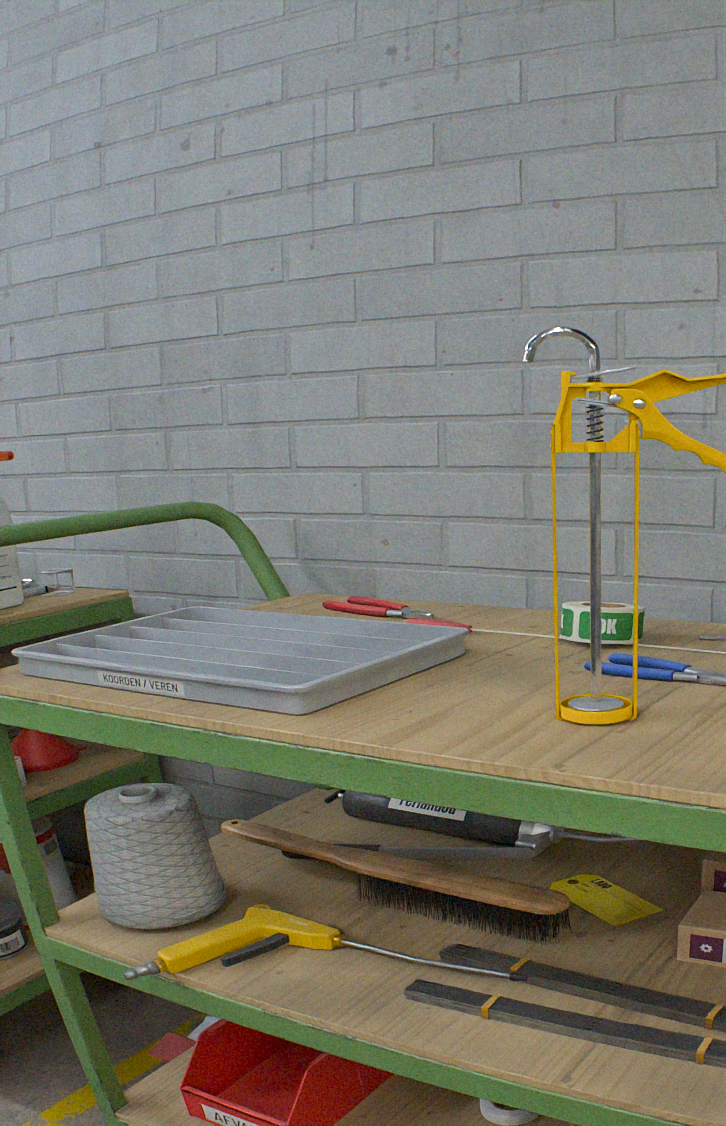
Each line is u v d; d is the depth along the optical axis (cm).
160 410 136.1
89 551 151.3
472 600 126.4
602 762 65.9
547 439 115.0
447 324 114.7
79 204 129.9
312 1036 84.2
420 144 107.5
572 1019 81.9
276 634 97.9
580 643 100.0
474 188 107.2
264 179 117.0
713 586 113.5
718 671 89.1
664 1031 80.0
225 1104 102.9
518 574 122.6
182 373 132.4
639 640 98.8
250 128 115.1
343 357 121.6
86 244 131.8
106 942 94.7
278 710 76.3
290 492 131.8
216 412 132.3
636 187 100.3
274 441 130.1
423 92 104.9
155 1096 110.6
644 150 98.4
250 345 126.4
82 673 84.5
